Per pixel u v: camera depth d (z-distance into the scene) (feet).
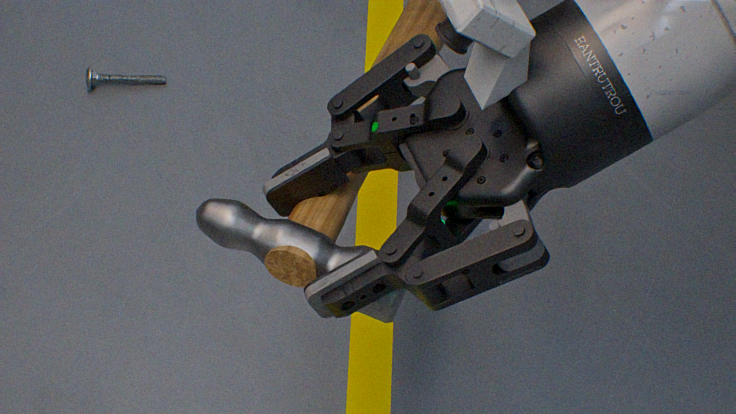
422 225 2.250
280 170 2.440
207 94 3.465
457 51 2.129
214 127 3.391
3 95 3.482
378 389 2.896
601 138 2.218
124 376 2.935
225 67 3.525
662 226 3.155
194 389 2.909
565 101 2.192
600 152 2.237
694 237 3.132
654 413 2.841
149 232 3.185
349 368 2.931
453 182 2.247
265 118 3.406
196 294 3.068
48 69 3.538
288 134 3.370
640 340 2.957
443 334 2.981
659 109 2.209
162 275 3.104
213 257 3.133
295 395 2.893
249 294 3.064
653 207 3.191
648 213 3.180
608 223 3.164
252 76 3.501
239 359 2.954
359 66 3.514
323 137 3.360
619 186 3.234
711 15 2.167
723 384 2.881
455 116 2.305
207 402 2.888
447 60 3.519
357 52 3.546
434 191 2.253
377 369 2.928
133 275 3.106
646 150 3.304
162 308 3.046
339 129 2.409
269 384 2.912
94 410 2.883
